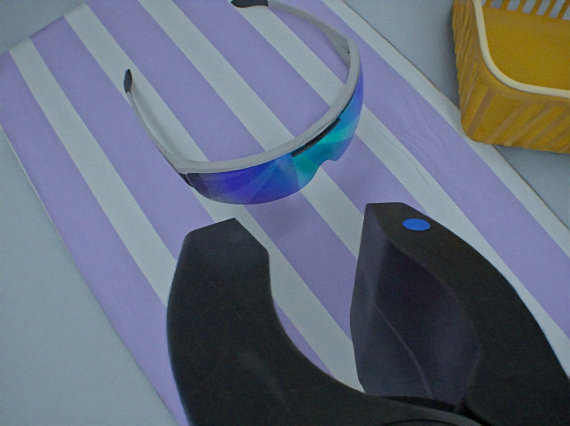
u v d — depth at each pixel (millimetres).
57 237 267
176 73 298
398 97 290
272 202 269
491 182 271
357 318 170
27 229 269
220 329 97
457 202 266
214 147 280
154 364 239
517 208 265
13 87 298
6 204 274
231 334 96
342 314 248
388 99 289
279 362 90
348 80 245
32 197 275
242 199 255
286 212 266
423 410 81
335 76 295
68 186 273
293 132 283
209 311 103
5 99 295
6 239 267
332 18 311
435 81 296
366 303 154
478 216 264
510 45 301
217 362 90
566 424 77
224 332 97
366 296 154
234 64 300
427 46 306
